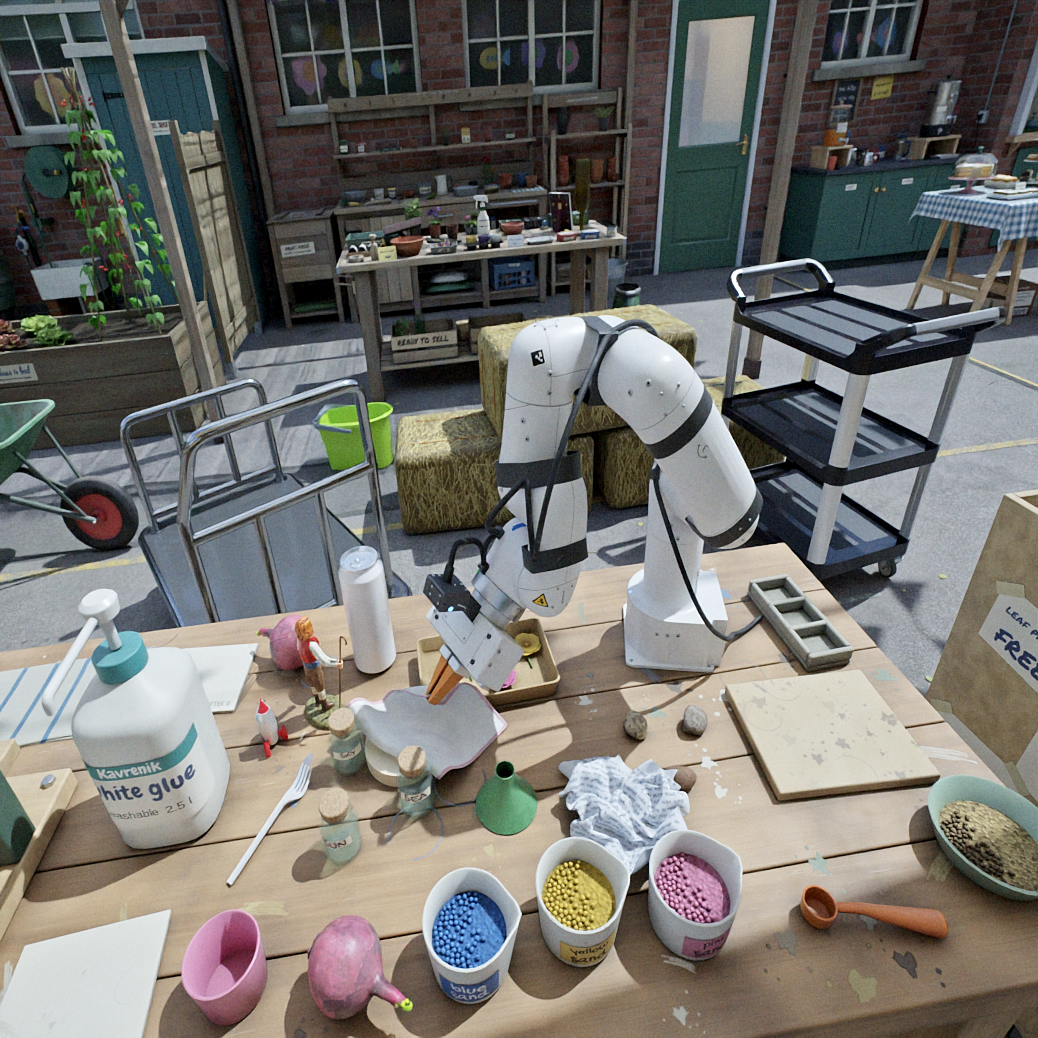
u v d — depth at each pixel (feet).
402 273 18.191
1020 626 3.394
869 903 1.956
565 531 2.255
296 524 7.620
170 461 11.733
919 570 7.652
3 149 17.426
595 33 18.108
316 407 13.426
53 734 2.838
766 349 14.457
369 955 1.827
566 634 3.169
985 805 2.234
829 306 7.502
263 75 17.364
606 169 19.516
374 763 2.533
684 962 1.926
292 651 2.963
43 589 8.620
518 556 2.451
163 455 11.975
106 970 2.010
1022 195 13.337
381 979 1.813
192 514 8.000
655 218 20.361
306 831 2.379
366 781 2.544
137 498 10.616
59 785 2.510
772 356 14.058
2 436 9.046
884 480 9.416
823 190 18.755
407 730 2.627
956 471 9.477
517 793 2.332
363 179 18.543
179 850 2.349
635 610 2.919
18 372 11.878
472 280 19.716
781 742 2.494
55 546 9.523
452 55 17.692
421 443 8.791
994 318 5.727
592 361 2.041
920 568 7.681
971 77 19.214
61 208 18.212
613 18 17.755
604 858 2.025
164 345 11.980
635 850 2.221
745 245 21.100
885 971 1.872
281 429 12.593
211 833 2.397
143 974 1.992
